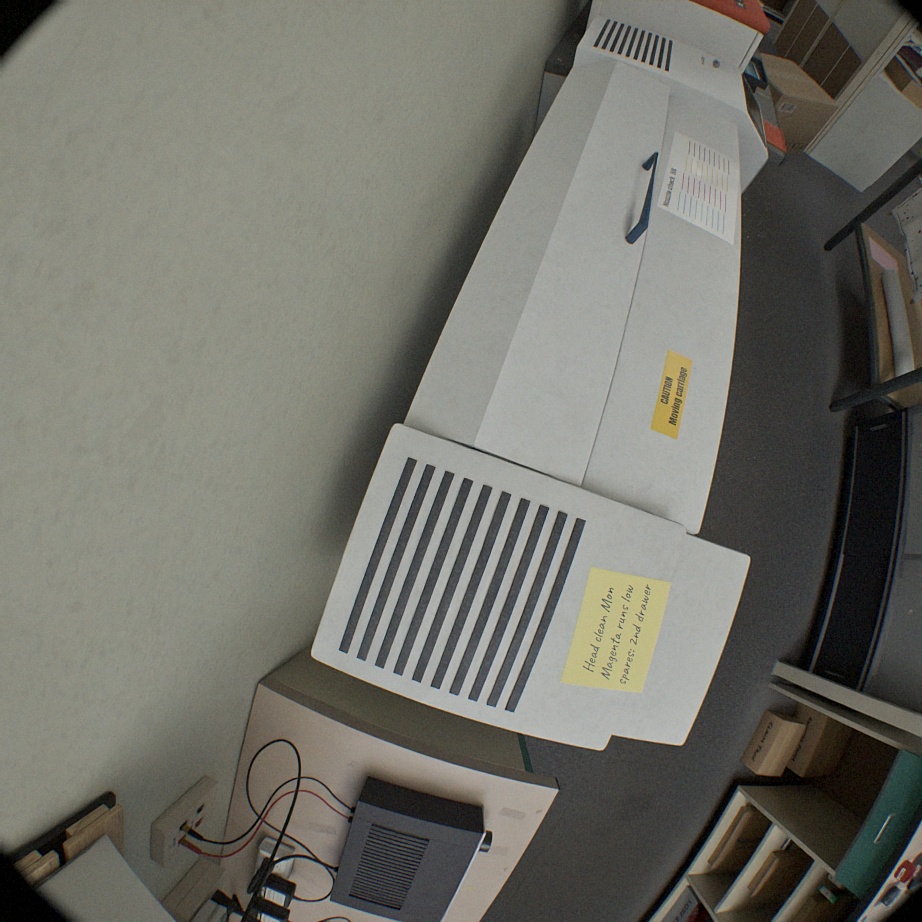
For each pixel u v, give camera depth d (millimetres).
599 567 307
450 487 317
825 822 779
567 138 405
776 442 1463
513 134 736
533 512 314
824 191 1776
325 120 222
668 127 438
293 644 563
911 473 1000
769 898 757
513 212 396
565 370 344
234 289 225
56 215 90
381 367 570
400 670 290
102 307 133
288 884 346
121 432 171
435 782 429
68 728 141
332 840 405
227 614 342
